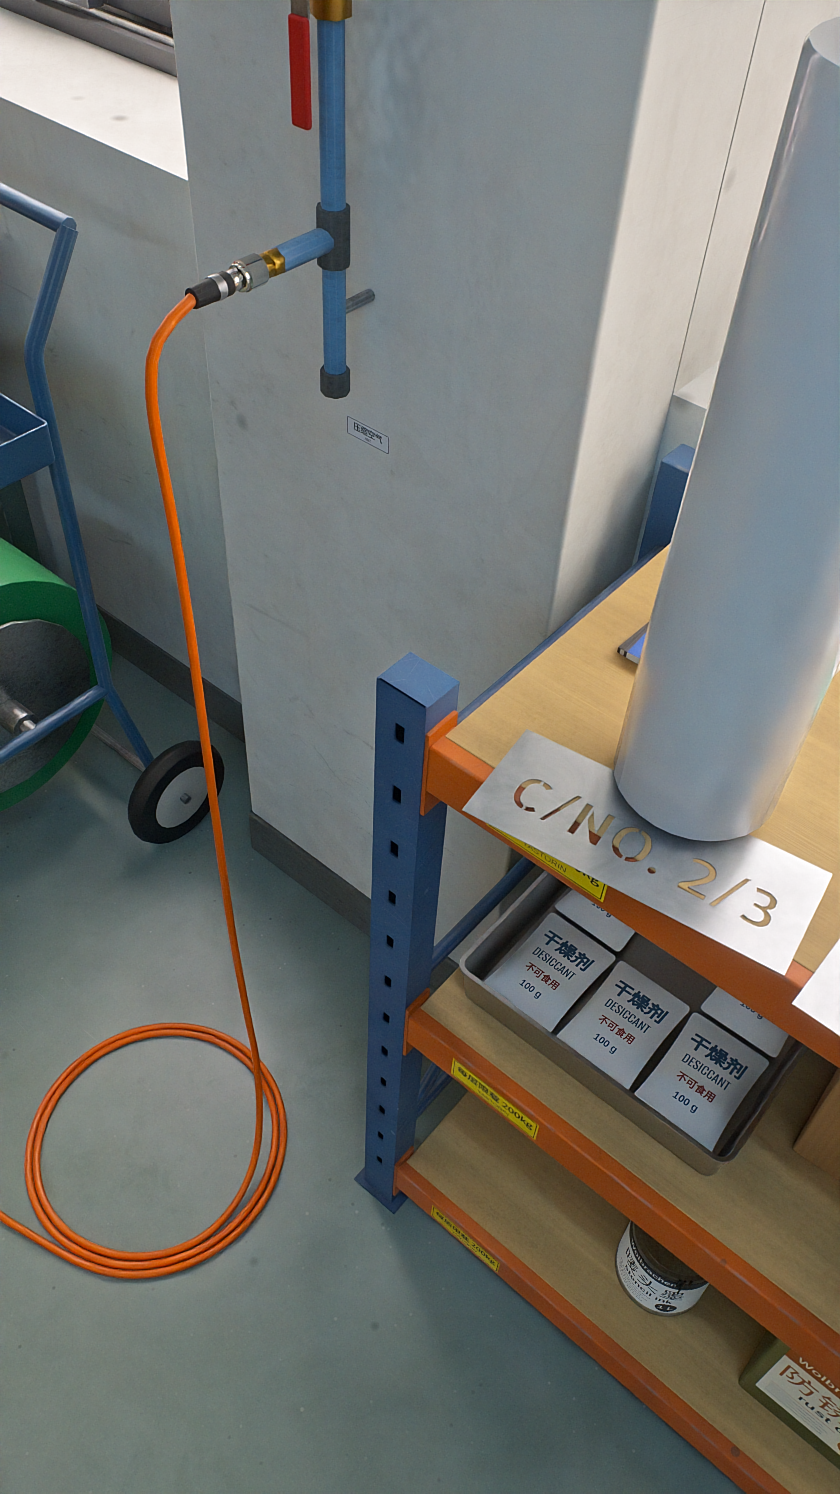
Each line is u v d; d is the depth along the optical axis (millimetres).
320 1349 1451
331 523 1315
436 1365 1445
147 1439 1377
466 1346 1461
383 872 1045
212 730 2158
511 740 890
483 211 944
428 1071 1489
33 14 1751
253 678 1642
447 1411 1412
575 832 830
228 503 1432
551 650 963
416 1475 1365
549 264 930
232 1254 1523
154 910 1881
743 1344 1368
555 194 892
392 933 1103
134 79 1616
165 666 2177
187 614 1081
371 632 1384
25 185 1621
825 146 504
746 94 924
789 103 528
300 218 1082
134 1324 1461
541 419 1026
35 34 1719
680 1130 1060
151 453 1798
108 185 1502
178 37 1057
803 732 759
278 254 951
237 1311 1476
